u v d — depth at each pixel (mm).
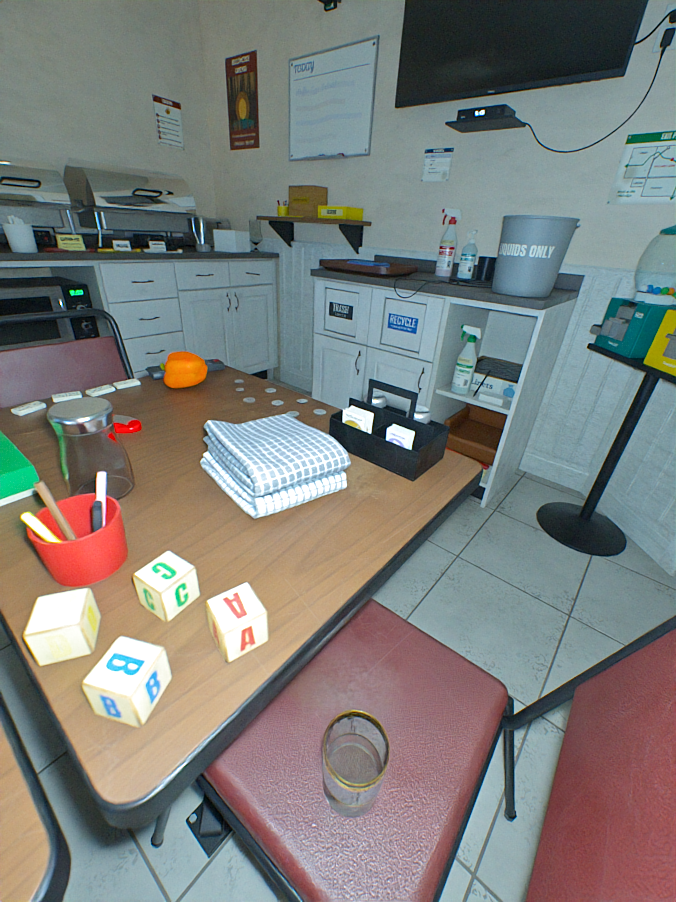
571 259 1658
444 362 1731
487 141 1701
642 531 1607
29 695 993
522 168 1655
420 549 1534
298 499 498
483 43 1526
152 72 2343
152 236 2260
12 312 1822
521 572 1456
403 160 1950
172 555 378
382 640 672
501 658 1152
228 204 2826
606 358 1697
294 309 2768
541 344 1492
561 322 1623
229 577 410
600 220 1554
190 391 852
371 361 1880
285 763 510
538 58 1440
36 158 2095
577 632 1243
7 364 935
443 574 1428
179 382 839
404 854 441
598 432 1817
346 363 1984
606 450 1801
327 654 644
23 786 252
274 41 2164
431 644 670
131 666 283
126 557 425
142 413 743
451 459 654
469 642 1192
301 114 2207
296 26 2057
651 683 381
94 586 390
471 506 1798
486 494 1758
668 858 255
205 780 542
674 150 1362
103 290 1993
